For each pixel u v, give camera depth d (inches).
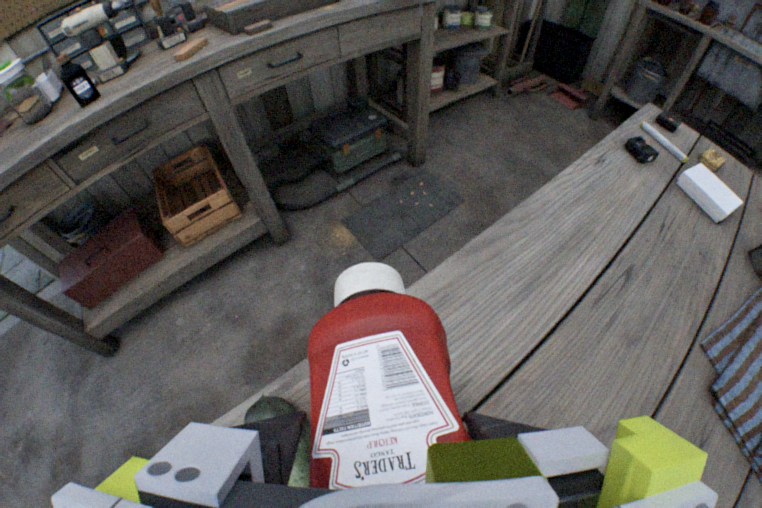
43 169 22.99
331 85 65.60
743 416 8.67
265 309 48.95
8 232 23.31
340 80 66.06
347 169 64.35
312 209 60.30
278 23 30.70
